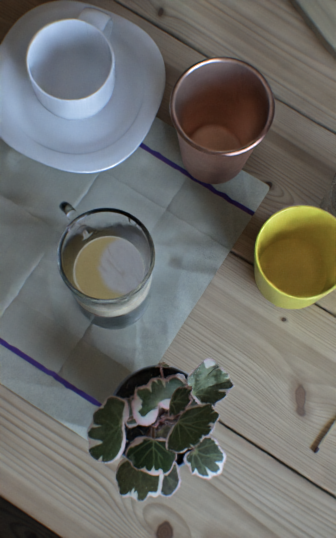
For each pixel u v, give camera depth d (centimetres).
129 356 90.9
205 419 78.3
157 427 82.4
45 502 88.1
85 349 91.0
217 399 80.7
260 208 94.2
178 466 81.8
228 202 94.2
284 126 96.0
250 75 86.2
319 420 89.9
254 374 90.7
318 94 96.8
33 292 92.1
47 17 96.0
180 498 88.2
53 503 88.0
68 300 92.0
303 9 97.3
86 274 83.9
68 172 94.7
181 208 94.0
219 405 90.1
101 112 95.5
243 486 88.5
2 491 88.2
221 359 91.0
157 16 98.4
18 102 95.5
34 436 89.3
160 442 80.2
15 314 91.6
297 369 90.9
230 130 95.1
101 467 88.8
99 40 91.7
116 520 87.8
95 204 94.0
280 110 96.4
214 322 91.7
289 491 88.5
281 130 95.9
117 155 92.9
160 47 97.7
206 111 92.9
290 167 95.1
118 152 93.0
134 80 96.1
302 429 89.7
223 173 90.6
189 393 79.6
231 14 98.5
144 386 82.0
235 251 93.3
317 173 95.0
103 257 84.3
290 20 98.5
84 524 87.7
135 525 87.7
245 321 91.8
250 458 89.1
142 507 88.0
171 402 80.6
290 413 90.0
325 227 87.3
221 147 94.9
